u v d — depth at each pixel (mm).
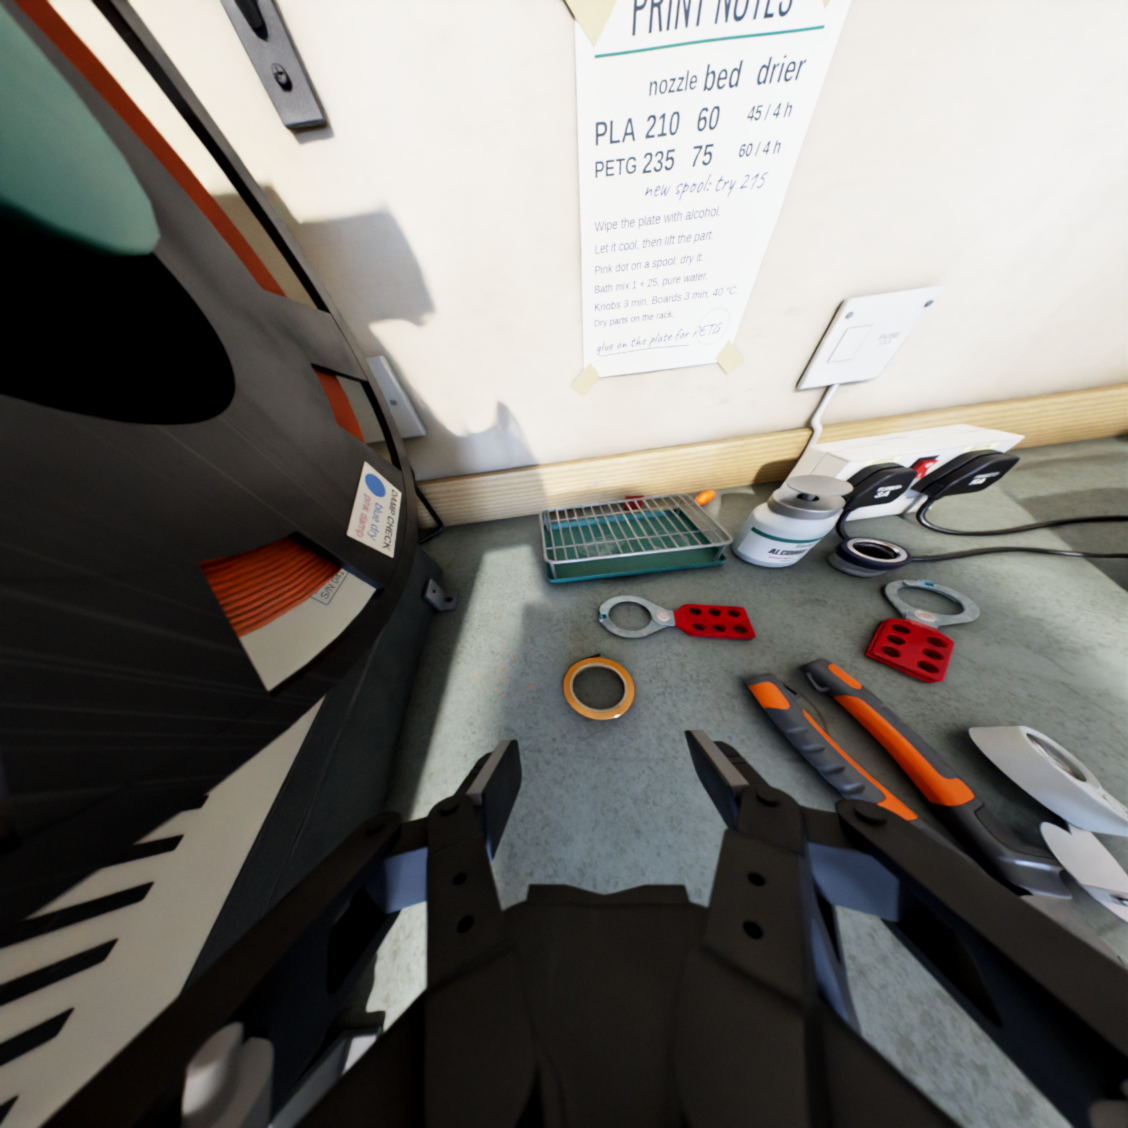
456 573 336
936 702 182
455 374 274
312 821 124
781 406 334
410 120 164
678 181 190
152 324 56
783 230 215
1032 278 255
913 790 152
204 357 59
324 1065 105
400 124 165
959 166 198
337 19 140
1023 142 192
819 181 197
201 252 58
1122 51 168
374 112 161
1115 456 365
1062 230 231
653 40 151
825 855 61
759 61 159
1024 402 342
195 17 137
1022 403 343
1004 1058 99
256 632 120
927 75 168
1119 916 107
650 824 154
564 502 405
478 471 368
